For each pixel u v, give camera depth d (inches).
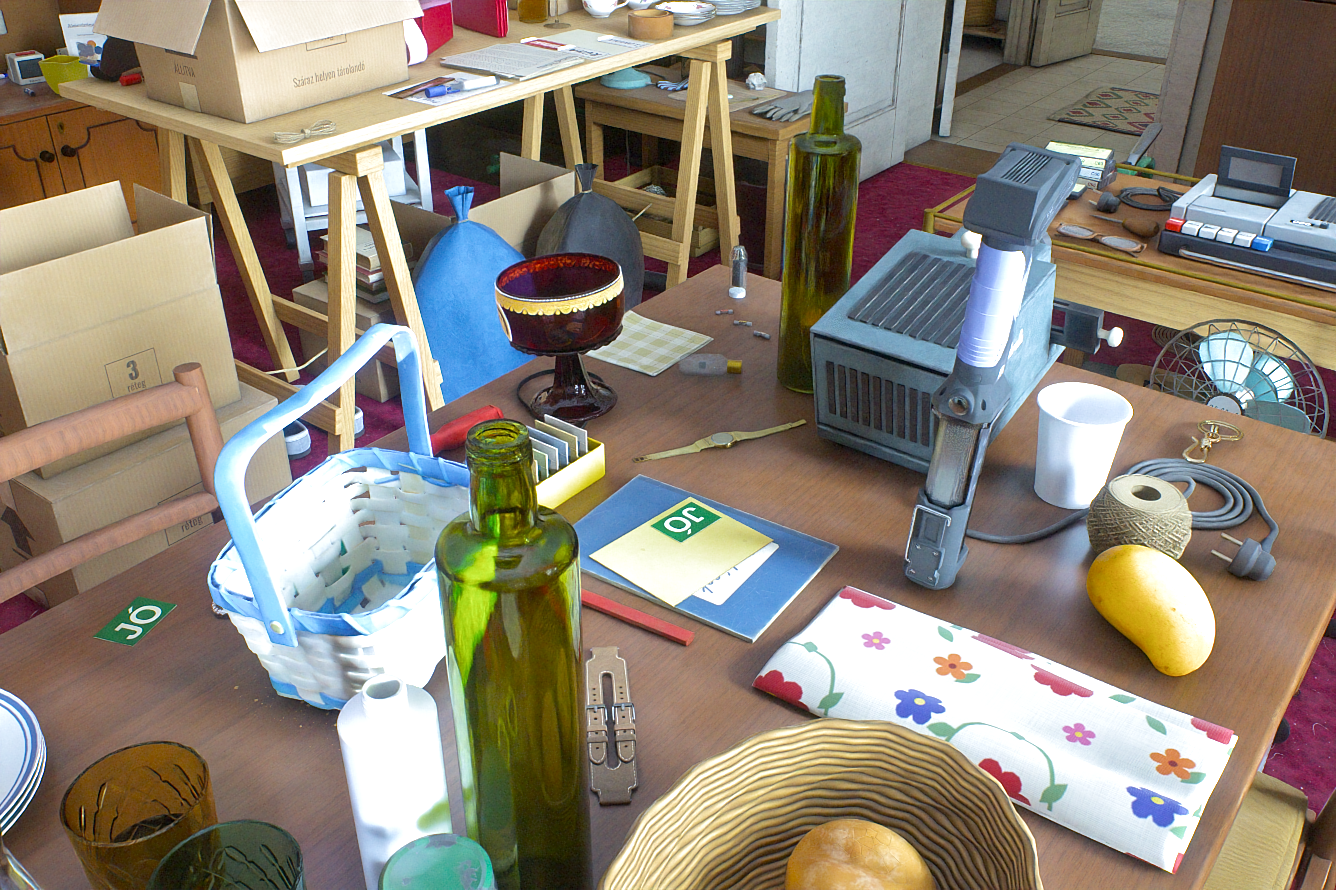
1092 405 42.64
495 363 105.16
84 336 76.49
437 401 99.82
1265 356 75.36
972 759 30.90
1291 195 70.18
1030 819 30.08
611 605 36.93
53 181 127.26
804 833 28.83
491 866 24.34
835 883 25.81
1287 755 72.85
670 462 44.70
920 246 45.57
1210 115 128.41
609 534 40.38
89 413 38.59
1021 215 30.31
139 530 40.68
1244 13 122.53
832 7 144.93
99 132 129.57
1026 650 35.63
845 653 34.95
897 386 41.36
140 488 80.43
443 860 24.44
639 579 38.17
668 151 177.09
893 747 28.66
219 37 80.32
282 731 32.61
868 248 144.15
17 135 122.87
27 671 34.63
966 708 32.77
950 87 179.76
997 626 36.58
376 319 106.69
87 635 36.02
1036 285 42.70
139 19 81.14
